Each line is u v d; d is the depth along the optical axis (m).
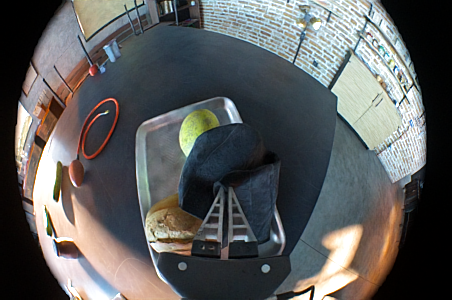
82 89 0.446
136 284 0.139
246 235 0.102
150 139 0.283
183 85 0.357
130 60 0.475
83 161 0.256
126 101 0.344
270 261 0.063
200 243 0.086
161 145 0.276
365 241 0.617
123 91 0.369
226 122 0.298
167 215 0.145
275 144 0.276
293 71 0.399
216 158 0.161
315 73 1.482
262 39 1.712
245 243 0.085
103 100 0.351
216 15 1.806
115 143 0.281
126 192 0.230
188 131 0.211
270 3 1.121
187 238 0.138
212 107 0.308
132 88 0.370
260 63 0.407
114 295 0.101
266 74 0.379
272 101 0.329
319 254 0.741
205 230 0.104
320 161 0.257
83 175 0.225
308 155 0.264
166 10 1.336
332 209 0.919
